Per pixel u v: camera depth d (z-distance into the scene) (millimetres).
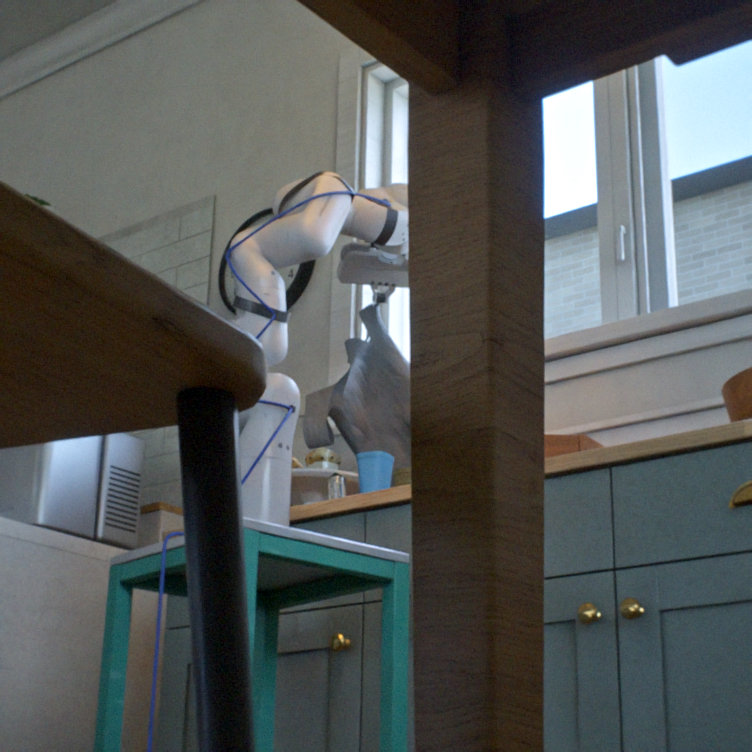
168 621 2782
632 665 2140
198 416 813
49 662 3043
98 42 4339
